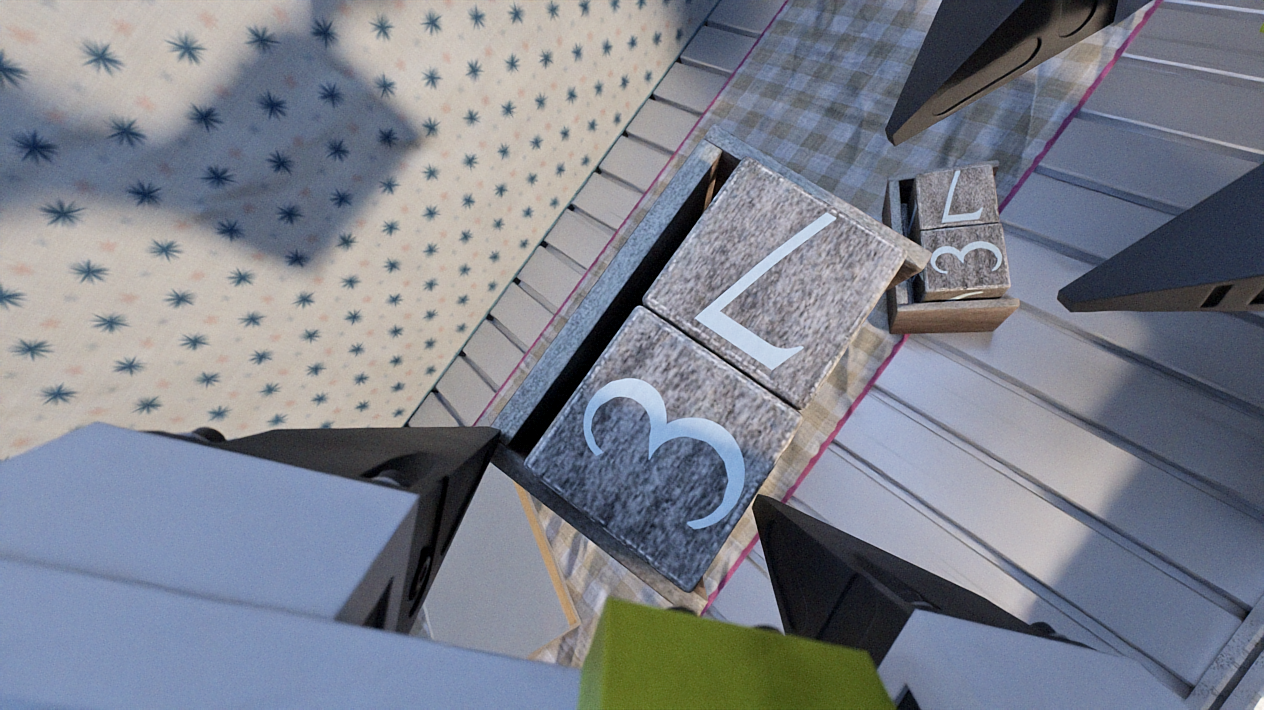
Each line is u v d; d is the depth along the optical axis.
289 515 0.055
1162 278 0.089
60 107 0.273
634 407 0.114
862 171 0.462
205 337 0.389
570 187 0.592
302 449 0.073
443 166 0.458
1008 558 0.336
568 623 0.417
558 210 0.598
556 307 0.565
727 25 0.591
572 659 0.434
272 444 0.072
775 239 0.120
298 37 0.331
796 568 0.107
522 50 0.453
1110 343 0.351
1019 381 0.364
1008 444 0.355
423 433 0.102
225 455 0.060
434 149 0.443
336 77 0.359
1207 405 0.318
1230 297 0.087
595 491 0.111
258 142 0.346
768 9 0.571
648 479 0.111
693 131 0.560
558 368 0.133
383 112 0.395
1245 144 0.352
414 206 0.458
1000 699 0.061
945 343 0.391
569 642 0.440
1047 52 0.130
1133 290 0.092
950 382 0.381
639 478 0.111
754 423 0.111
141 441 0.058
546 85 0.492
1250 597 0.286
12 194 0.277
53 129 0.275
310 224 0.401
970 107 0.439
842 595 0.090
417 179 0.446
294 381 0.465
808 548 0.105
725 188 0.123
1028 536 0.335
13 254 0.290
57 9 0.255
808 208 0.120
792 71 0.530
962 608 0.083
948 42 0.130
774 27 0.558
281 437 0.076
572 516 0.126
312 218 0.399
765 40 0.558
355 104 0.378
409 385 0.575
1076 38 0.128
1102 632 0.315
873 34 0.503
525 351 0.579
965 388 0.376
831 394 0.413
